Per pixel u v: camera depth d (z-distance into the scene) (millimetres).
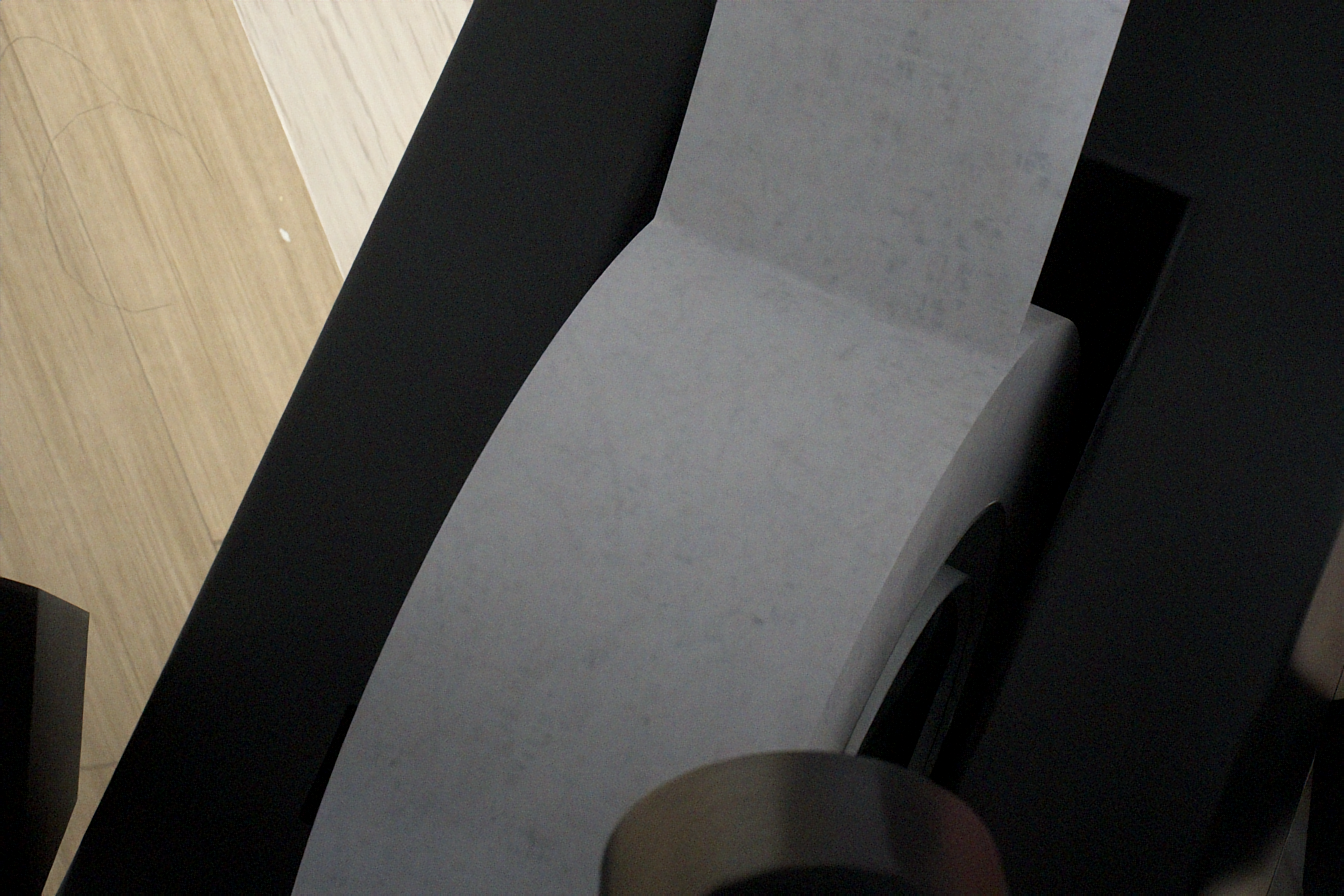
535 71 170
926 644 163
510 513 144
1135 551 158
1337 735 165
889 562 142
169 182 1511
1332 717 166
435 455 166
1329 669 164
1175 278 161
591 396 147
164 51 1489
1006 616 185
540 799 140
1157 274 162
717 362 149
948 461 146
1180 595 157
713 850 71
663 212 157
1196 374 160
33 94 1539
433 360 167
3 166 1563
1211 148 161
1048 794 156
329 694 164
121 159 1522
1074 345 170
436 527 165
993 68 149
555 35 170
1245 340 159
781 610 141
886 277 154
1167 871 154
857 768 75
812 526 143
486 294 168
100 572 1609
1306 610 156
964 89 150
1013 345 152
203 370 1534
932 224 152
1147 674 157
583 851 139
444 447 166
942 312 153
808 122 153
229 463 1543
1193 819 155
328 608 165
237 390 1527
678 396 147
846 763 75
